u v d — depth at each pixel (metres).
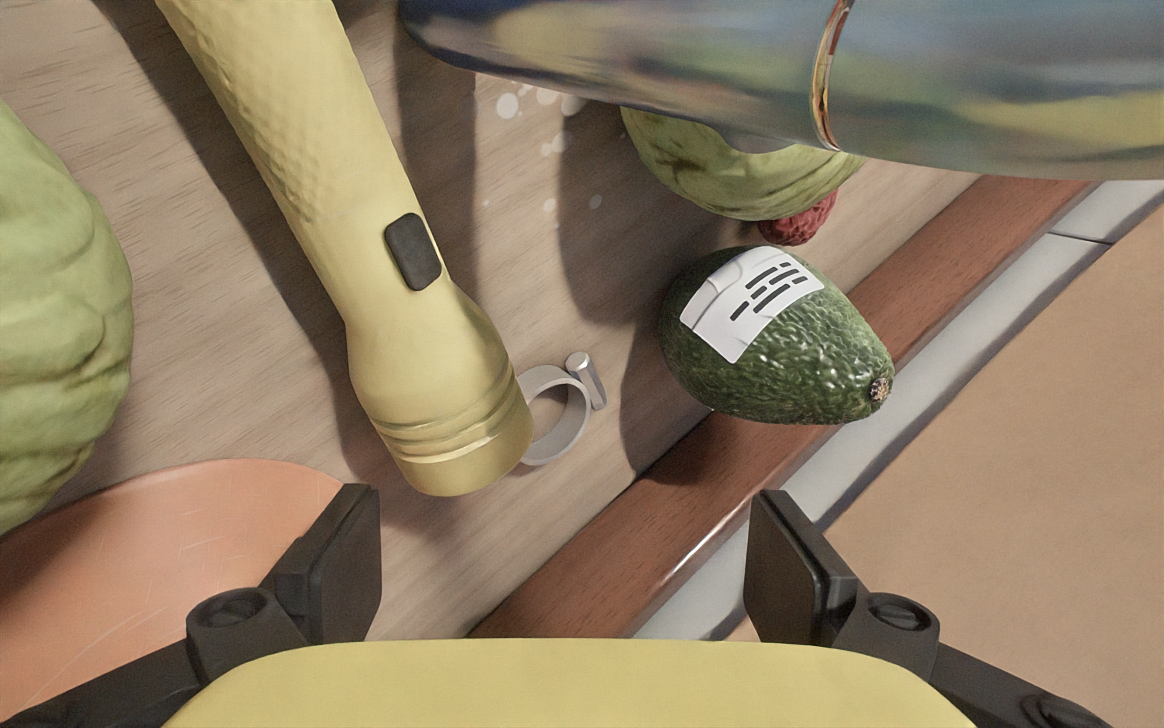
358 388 0.182
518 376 0.250
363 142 0.148
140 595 0.168
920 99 0.076
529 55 0.131
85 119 0.144
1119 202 0.402
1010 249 0.374
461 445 0.189
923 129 0.078
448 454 0.189
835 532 0.287
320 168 0.144
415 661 0.085
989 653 0.242
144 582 0.170
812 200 0.202
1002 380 0.319
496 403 0.191
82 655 0.162
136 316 0.164
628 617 0.281
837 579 0.117
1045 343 0.328
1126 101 0.065
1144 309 0.328
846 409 0.228
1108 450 0.284
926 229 0.403
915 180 0.379
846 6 0.081
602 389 0.269
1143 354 0.311
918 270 0.380
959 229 0.395
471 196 0.206
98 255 0.105
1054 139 0.070
